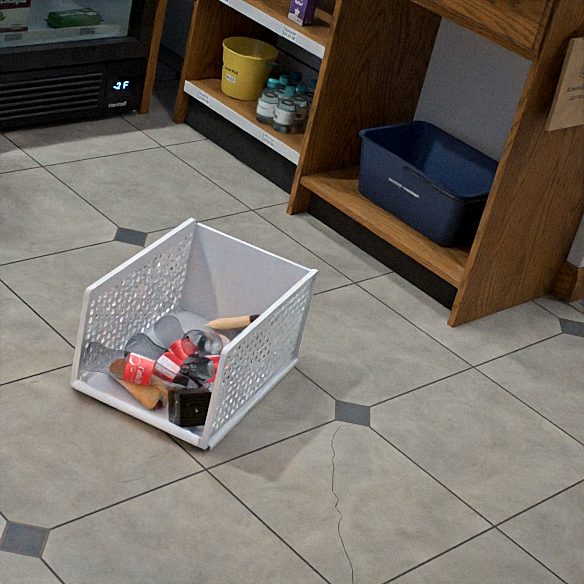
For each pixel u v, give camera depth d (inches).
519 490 101.69
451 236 124.71
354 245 132.42
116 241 122.95
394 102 137.30
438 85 137.52
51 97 139.37
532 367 118.54
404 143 135.21
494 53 131.22
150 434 98.19
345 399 107.72
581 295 131.96
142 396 99.55
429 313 123.33
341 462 100.08
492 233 117.70
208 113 146.98
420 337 119.08
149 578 84.86
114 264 119.14
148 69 147.33
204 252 110.89
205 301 112.89
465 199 121.88
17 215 123.37
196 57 146.55
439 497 98.79
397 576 90.02
